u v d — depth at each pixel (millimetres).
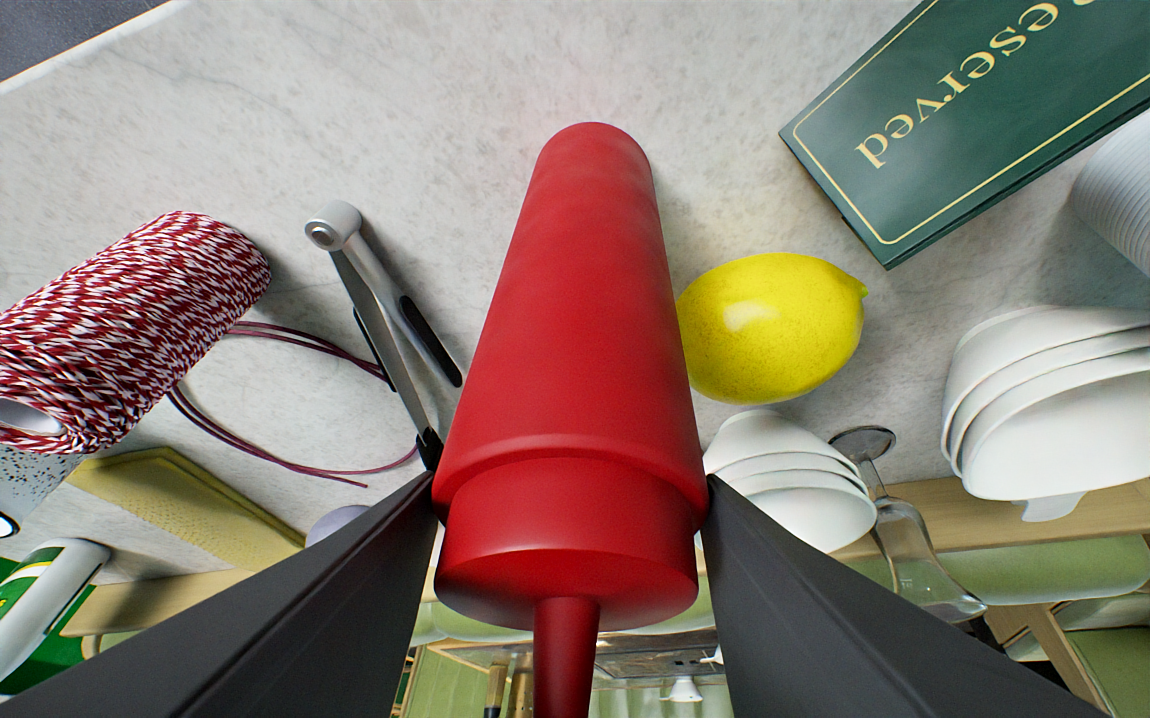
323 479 389
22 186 202
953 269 232
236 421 329
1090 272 233
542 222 122
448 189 202
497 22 159
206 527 436
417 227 216
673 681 1552
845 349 189
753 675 67
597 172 142
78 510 434
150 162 194
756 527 69
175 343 179
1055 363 198
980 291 242
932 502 369
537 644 69
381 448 354
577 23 159
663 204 207
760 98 175
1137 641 2149
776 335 181
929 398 307
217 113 180
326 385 300
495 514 65
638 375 81
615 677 1507
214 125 183
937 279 237
